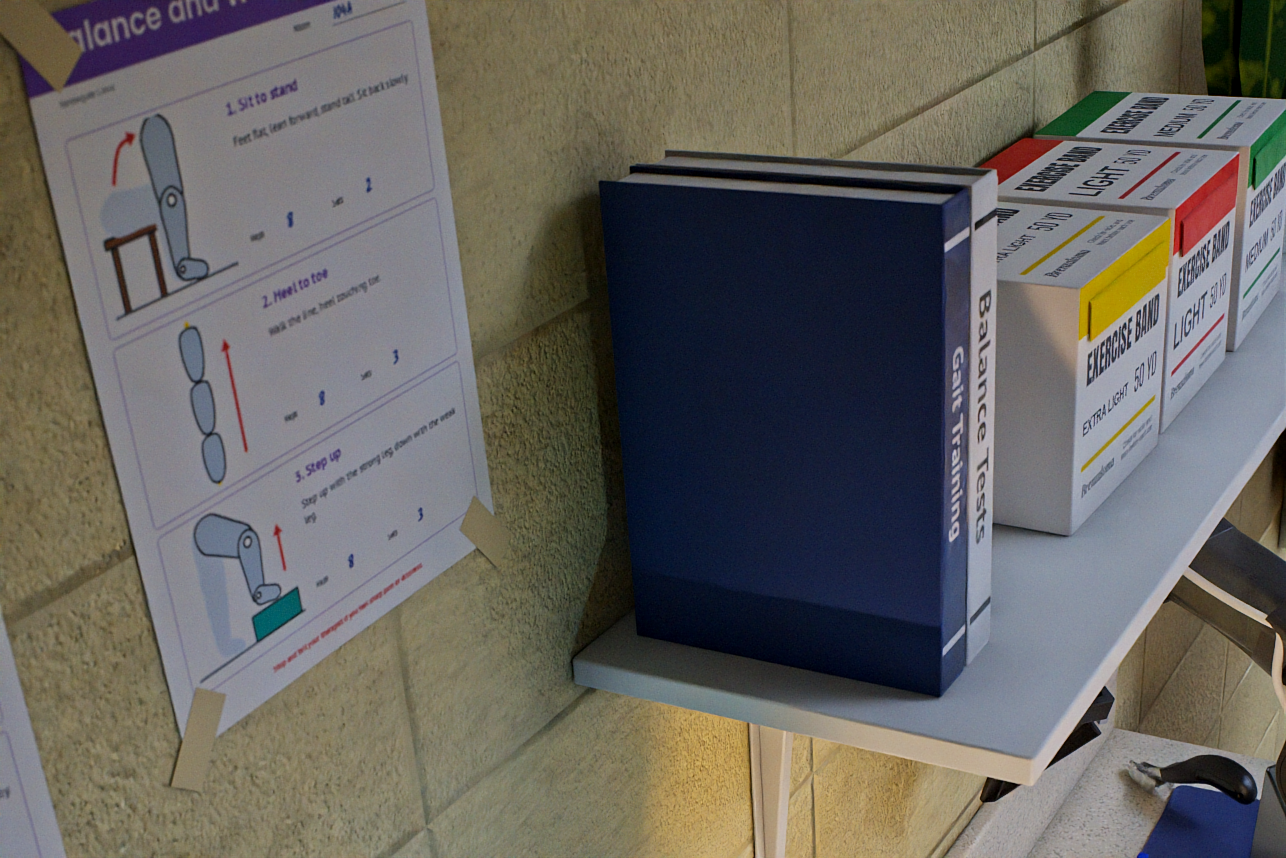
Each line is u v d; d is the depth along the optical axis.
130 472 0.656
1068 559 1.000
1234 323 1.253
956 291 0.792
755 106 0.999
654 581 0.940
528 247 0.842
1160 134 1.233
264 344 0.703
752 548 0.898
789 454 0.860
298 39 0.683
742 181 0.833
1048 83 1.389
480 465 0.843
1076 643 0.917
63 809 0.663
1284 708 1.145
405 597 0.814
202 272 0.666
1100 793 1.777
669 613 0.945
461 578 0.851
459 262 0.798
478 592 0.865
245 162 0.673
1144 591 0.960
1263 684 2.671
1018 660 0.907
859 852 1.367
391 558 0.800
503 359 0.843
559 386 0.888
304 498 0.742
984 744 0.841
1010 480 1.028
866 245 0.788
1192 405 1.182
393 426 0.782
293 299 0.711
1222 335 1.231
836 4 1.058
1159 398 1.111
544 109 0.830
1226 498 1.064
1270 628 1.117
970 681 0.893
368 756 0.817
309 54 0.690
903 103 1.166
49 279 0.607
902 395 0.814
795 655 0.915
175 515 0.680
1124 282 1.003
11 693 0.629
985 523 0.885
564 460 0.906
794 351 0.832
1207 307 1.180
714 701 0.910
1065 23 1.396
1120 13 1.506
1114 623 0.932
